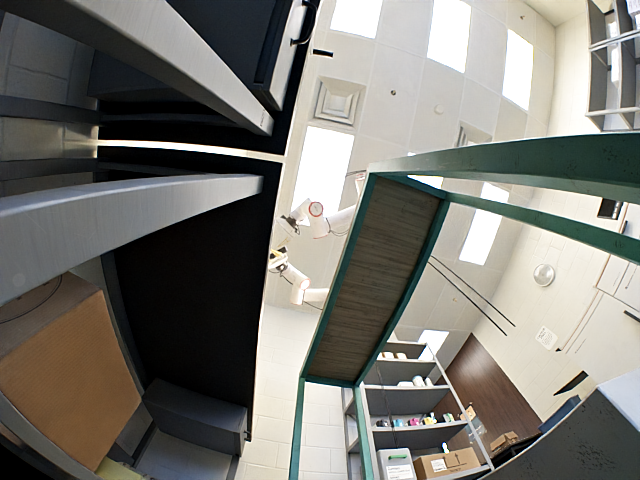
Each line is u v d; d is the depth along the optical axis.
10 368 0.108
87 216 0.099
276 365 1.962
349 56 1.886
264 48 0.339
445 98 1.969
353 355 0.855
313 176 2.360
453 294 2.801
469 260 2.620
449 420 1.143
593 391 0.052
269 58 0.338
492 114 1.963
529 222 0.290
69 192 0.091
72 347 0.225
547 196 1.975
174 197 0.200
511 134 2.016
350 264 0.715
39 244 0.066
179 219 0.219
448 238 2.529
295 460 0.517
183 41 0.127
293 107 0.508
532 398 1.535
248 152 2.282
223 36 0.317
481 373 2.508
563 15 1.017
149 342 0.822
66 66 0.308
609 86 0.851
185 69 0.147
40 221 0.066
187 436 0.881
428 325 2.991
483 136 2.097
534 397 1.516
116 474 0.321
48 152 0.363
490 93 1.873
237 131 0.531
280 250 1.238
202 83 0.182
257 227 0.619
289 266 1.222
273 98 0.406
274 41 0.324
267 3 0.291
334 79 1.994
